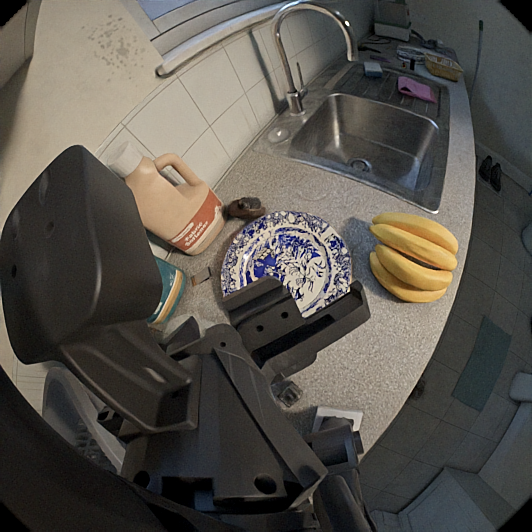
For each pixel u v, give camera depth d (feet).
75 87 0.551
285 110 1.903
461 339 2.938
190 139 1.366
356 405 0.991
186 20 0.908
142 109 0.952
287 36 1.350
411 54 1.609
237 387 0.199
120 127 0.911
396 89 1.646
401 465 2.440
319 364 1.137
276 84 1.687
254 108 1.673
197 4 0.821
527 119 1.383
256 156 1.786
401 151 1.974
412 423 2.751
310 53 1.733
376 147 2.091
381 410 0.933
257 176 1.700
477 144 3.471
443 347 3.046
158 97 0.982
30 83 0.306
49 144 0.616
